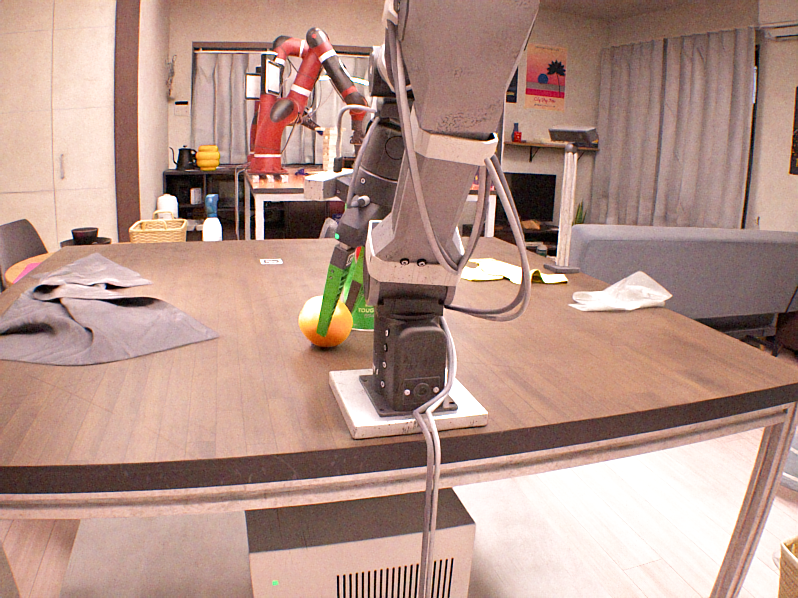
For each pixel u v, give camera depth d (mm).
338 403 604
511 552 1318
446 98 365
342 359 733
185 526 1351
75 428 518
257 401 605
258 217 2533
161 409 573
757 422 693
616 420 603
